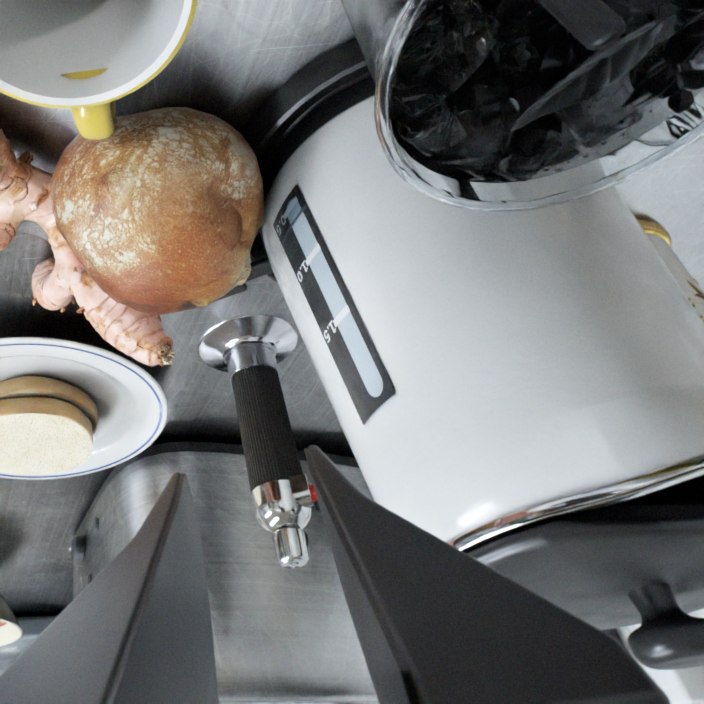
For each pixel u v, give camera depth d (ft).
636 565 0.597
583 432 0.600
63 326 1.473
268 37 0.987
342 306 0.844
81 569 2.095
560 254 0.707
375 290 0.803
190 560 0.409
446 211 0.786
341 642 1.566
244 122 1.096
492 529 0.612
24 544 2.392
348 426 0.843
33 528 2.290
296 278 0.967
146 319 1.058
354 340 0.814
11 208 1.056
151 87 1.040
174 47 0.661
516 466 0.618
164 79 1.031
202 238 0.894
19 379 1.531
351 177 0.896
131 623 0.298
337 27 0.980
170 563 0.367
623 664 0.203
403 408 0.728
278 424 1.345
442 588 0.263
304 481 1.245
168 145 0.894
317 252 0.909
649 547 0.584
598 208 0.762
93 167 0.909
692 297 1.187
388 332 0.770
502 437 0.635
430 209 0.798
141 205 0.877
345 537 0.323
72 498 2.127
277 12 0.959
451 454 0.666
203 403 1.739
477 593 0.254
